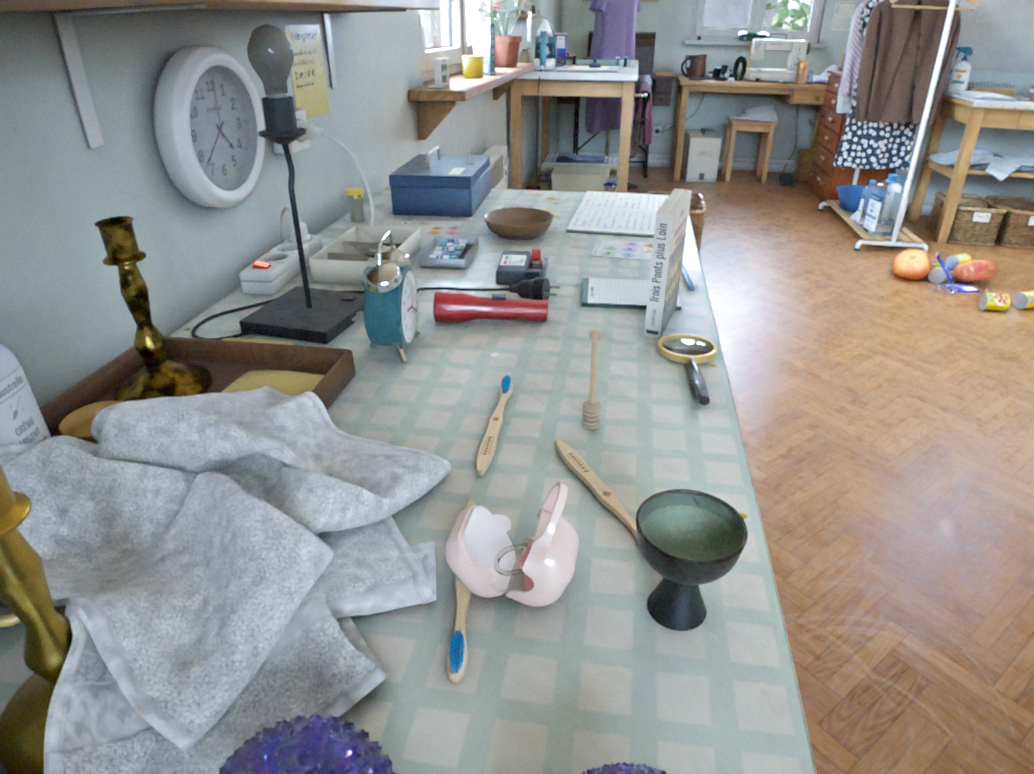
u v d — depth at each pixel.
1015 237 3.711
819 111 5.134
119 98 0.797
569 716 0.405
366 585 0.473
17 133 0.661
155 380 0.723
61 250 0.733
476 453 0.652
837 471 1.845
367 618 0.472
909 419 2.083
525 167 4.047
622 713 0.406
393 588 0.474
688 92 4.771
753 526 0.557
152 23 0.839
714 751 0.383
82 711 0.362
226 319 0.943
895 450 1.932
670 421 0.703
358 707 0.410
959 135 4.036
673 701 0.413
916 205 4.096
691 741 0.389
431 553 0.525
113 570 0.493
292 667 0.412
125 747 0.369
